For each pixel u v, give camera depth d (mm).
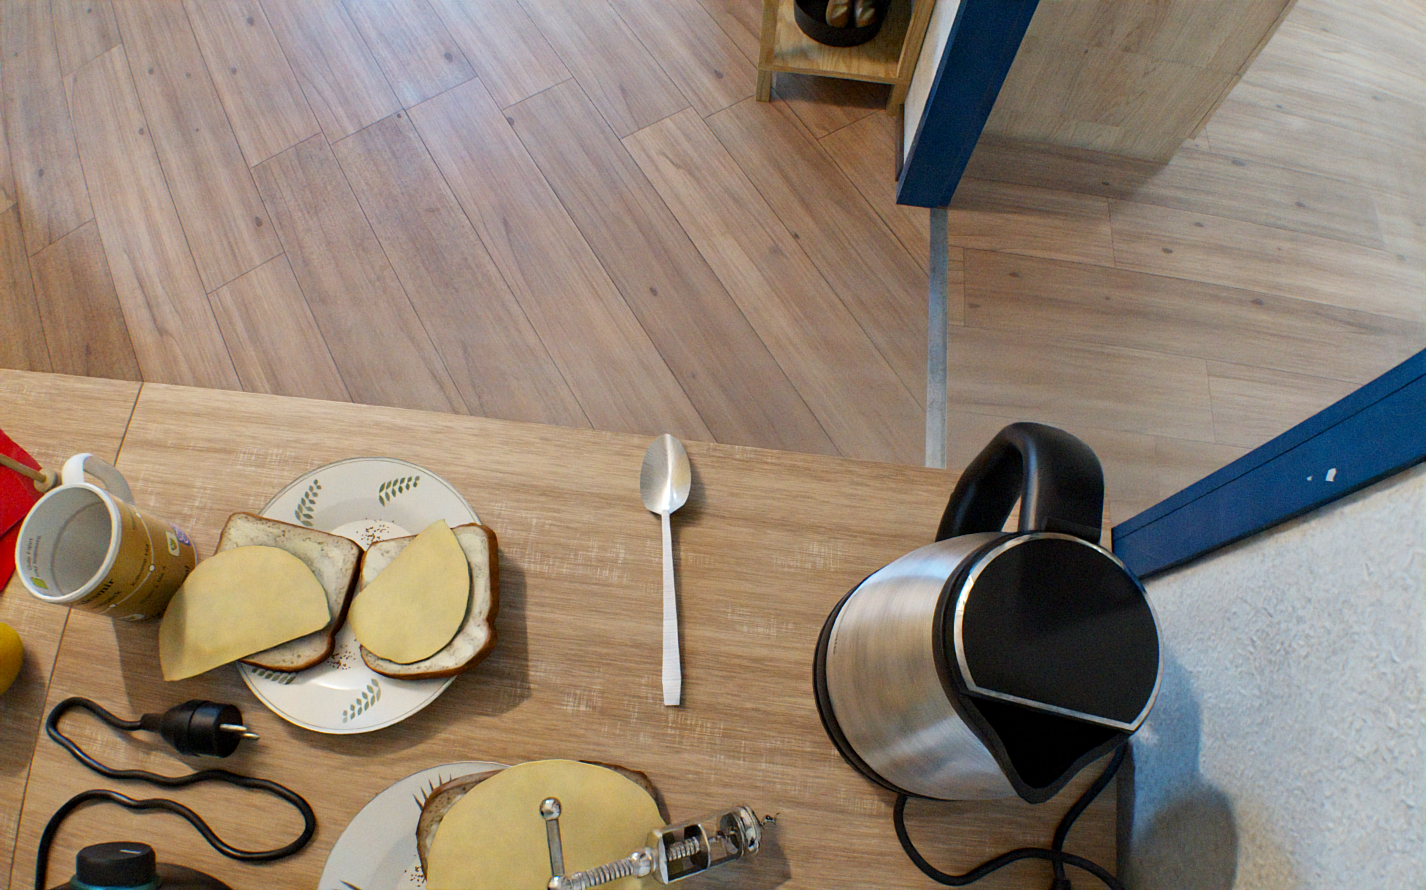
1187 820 446
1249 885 379
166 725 488
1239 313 1576
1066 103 1592
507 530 568
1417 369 301
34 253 1606
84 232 1622
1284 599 388
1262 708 394
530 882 465
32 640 536
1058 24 1410
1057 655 320
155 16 1843
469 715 527
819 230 1622
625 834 471
